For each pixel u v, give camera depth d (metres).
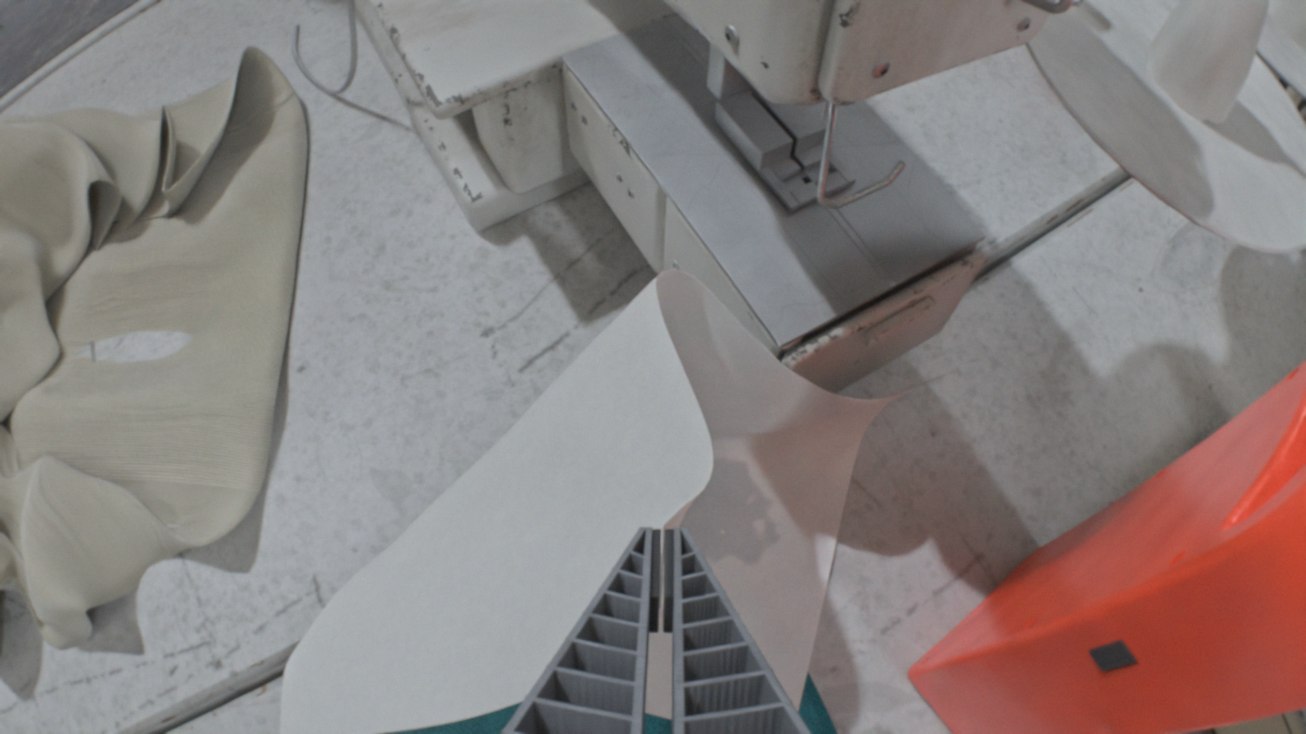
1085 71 0.210
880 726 0.314
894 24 0.162
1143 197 0.440
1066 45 0.215
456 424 0.375
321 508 0.357
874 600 0.338
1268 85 0.219
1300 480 0.105
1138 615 0.153
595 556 0.234
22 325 0.390
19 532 0.336
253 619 0.333
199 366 0.382
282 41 0.501
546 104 0.348
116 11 0.542
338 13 0.511
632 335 0.243
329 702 0.276
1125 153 0.195
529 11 0.336
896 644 0.329
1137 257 0.419
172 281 0.401
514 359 0.390
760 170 0.287
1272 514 0.108
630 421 0.240
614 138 0.310
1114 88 0.208
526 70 0.319
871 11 0.154
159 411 0.354
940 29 0.171
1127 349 0.392
